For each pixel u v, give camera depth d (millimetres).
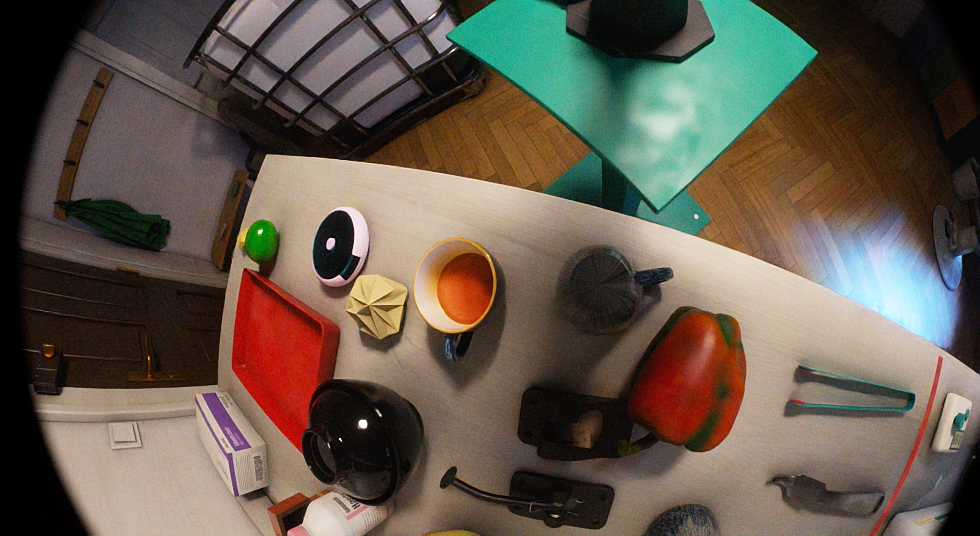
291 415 303
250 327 358
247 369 349
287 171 380
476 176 1307
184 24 630
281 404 312
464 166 1335
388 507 230
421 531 229
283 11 565
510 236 247
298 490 291
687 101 255
